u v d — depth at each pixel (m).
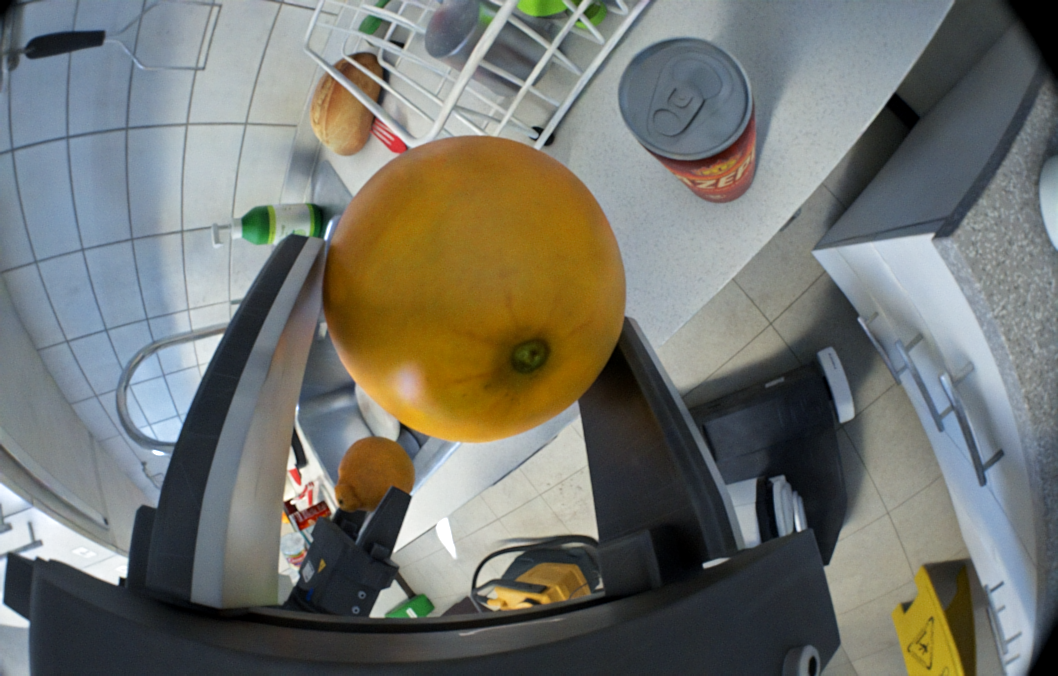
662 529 0.054
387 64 0.324
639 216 0.234
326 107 0.333
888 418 0.636
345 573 0.220
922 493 0.550
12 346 0.177
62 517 0.223
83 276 0.301
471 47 0.177
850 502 0.732
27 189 0.135
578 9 0.145
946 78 0.184
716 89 0.093
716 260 0.208
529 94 0.258
